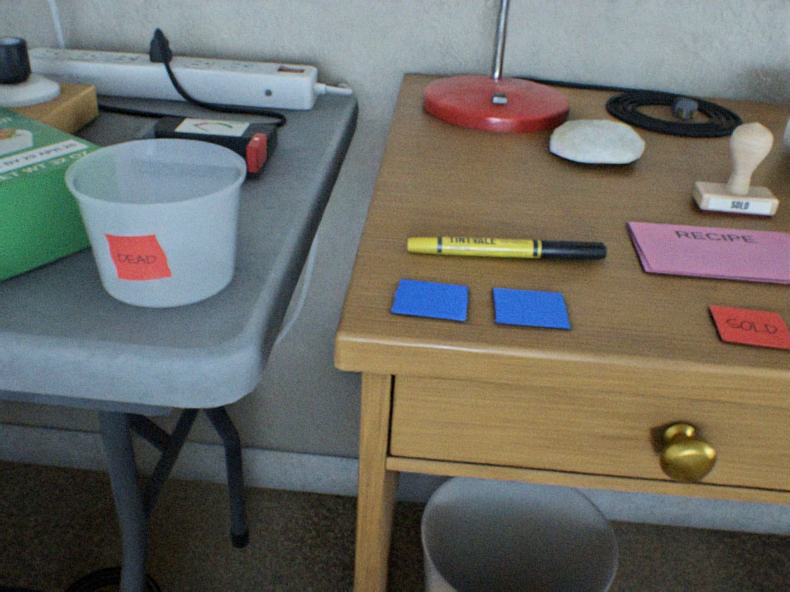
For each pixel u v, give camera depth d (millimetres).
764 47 911
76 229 511
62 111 688
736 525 1303
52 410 1300
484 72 953
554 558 1047
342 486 1323
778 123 850
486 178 655
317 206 635
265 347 472
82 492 1304
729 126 814
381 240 543
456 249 524
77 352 431
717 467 500
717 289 509
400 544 1248
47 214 490
